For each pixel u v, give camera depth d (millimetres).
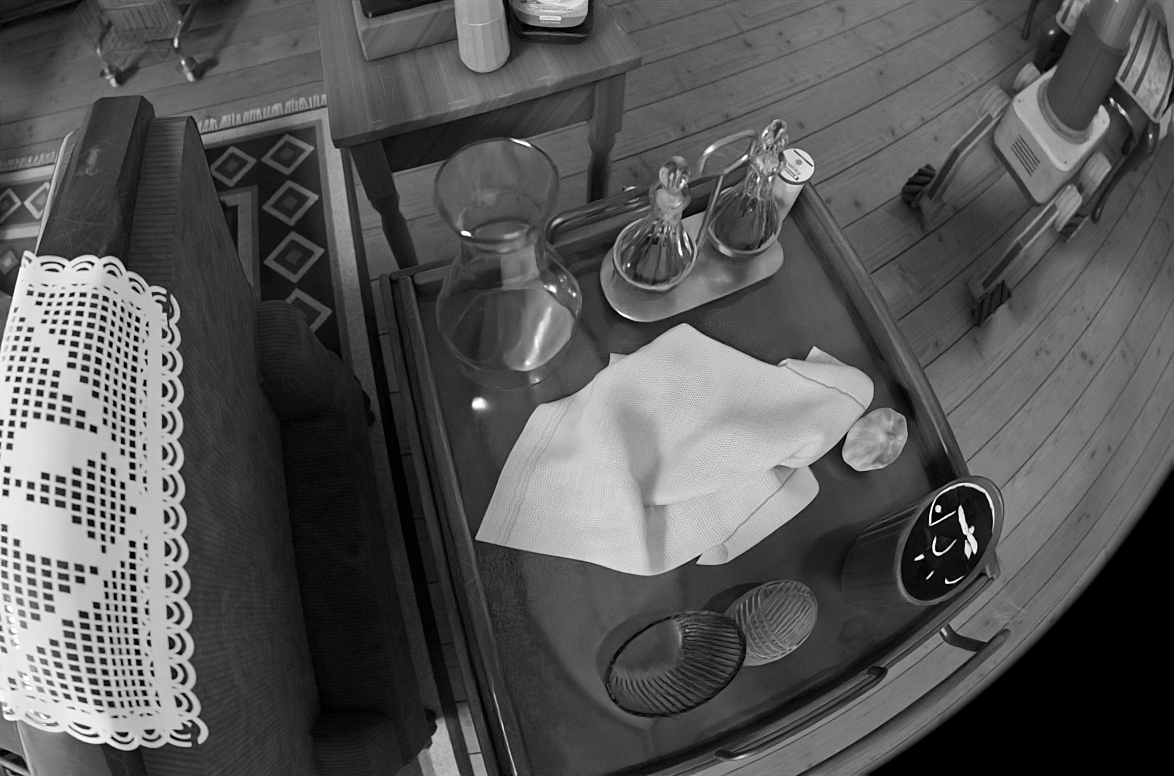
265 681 256
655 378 397
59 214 391
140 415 290
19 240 1550
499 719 179
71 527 194
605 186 935
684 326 428
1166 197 557
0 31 2586
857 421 293
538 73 767
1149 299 412
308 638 468
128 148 465
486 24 737
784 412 330
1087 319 560
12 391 256
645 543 280
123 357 310
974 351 726
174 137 504
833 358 360
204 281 495
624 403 380
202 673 175
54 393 262
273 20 2231
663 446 355
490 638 243
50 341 287
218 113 1887
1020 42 1307
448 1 823
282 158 1684
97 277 337
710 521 289
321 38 907
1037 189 695
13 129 1989
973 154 1111
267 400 702
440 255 1362
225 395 474
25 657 115
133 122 495
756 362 386
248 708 195
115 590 181
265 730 192
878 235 1071
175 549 228
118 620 179
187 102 1954
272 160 1683
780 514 262
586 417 375
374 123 751
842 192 1199
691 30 1778
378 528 689
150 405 300
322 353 817
